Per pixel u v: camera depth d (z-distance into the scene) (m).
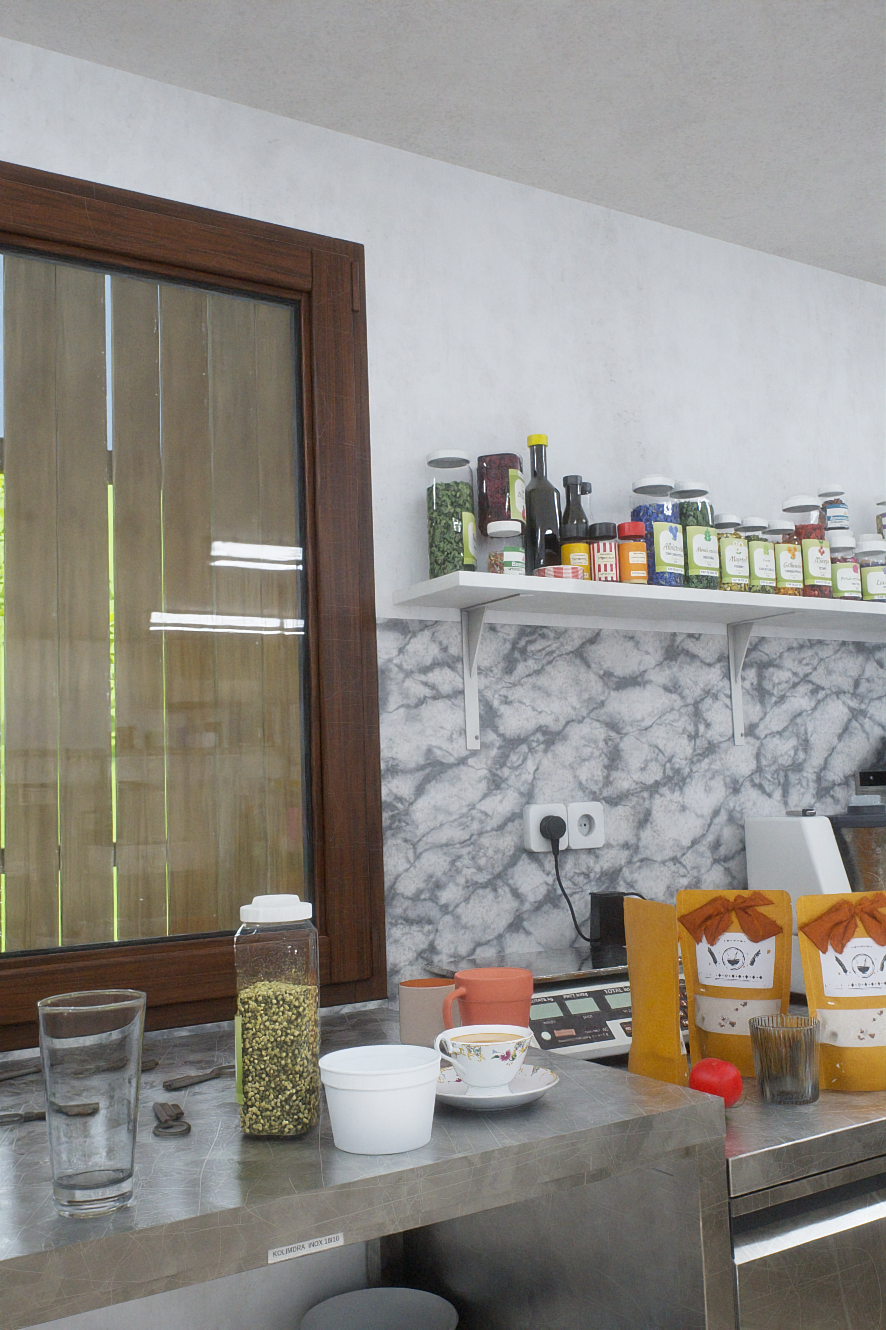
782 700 2.439
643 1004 1.557
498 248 2.176
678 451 2.359
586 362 2.258
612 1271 1.449
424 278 2.085
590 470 2.237
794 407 2.548
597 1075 1.398
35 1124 1.273
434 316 2.088
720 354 2.447
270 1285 1.765
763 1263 1.309
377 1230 1.075
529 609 2.090
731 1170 1.283
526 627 2.123
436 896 1.974
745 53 1.846
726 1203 1.269
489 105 1.961
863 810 2.214
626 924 1.651
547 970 1.818
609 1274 1.454
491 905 2.027
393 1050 1.227
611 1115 1.227
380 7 1.706
